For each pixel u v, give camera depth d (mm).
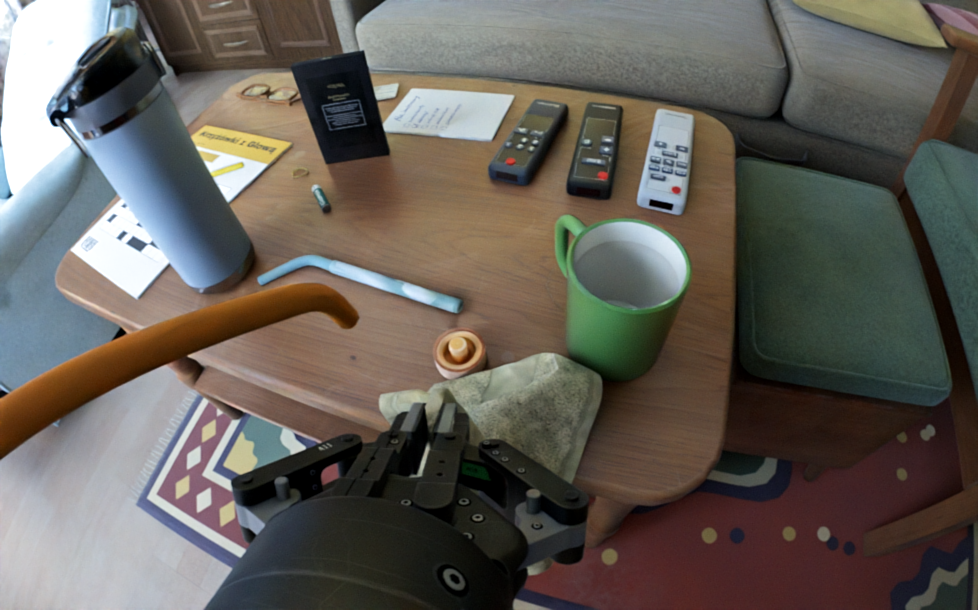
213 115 675
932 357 443
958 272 510
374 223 486
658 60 822
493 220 476
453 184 514
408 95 632
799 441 595
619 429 341
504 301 417
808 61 765
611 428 342
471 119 582
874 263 529
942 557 589
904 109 694
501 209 485
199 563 700
